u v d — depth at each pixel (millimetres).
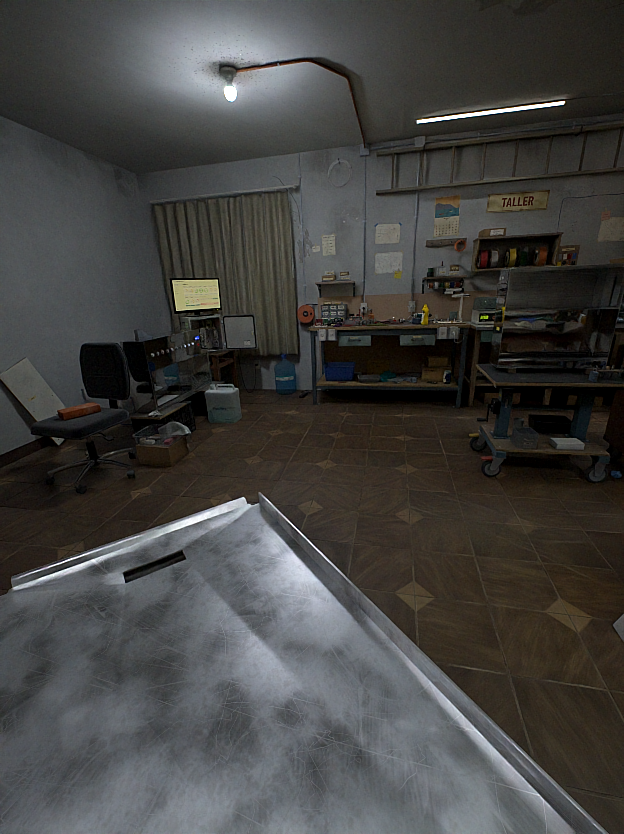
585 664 1212
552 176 3382
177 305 3858
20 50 2061
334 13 1902
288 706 289
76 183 3458
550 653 1254
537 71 2510
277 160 3896
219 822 226
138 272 4350
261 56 2228
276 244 4138
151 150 3584
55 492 2467
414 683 301
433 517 2023
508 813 224
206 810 231
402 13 1922
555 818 221
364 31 2048
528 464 2555
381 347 4354
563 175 3363
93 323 3721
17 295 2953
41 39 1984
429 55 2289
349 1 1826
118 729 278
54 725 282
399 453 2815
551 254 3585
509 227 3671
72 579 431
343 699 292
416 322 3691
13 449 2966
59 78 2344
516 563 1664
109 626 366
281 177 3945
